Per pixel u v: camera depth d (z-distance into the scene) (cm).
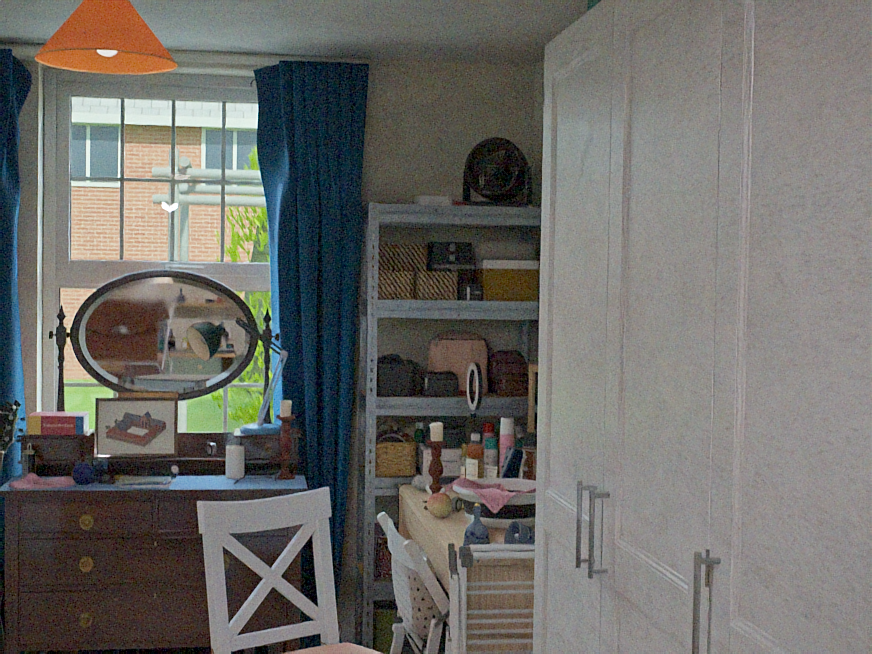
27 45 480.4
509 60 500.3
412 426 509.8
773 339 148.7
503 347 514.1
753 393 154.4
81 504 427.0
